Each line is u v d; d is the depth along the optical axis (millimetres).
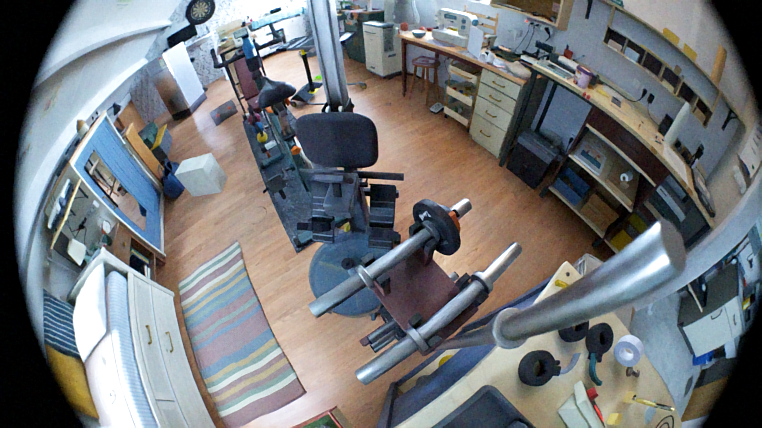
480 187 1677
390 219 1036
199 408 680
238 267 1329
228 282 1267
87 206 602
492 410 252
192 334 1023
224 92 3153
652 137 723
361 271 385
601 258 1266
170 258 1349
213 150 2127
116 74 1207
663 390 144
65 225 423
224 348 1010
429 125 2139
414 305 454
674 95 561
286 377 953
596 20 853
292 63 3534
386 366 302
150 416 321
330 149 784
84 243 579
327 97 694
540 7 1142
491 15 1547
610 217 1129
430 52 2436
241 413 780
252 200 1672
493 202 1594
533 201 1588
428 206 418
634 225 1136
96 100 863
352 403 896
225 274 1299
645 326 879
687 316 661
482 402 263
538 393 259
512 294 1204
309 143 772
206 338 1028
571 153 1215
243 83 1768
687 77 433
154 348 677
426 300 459
